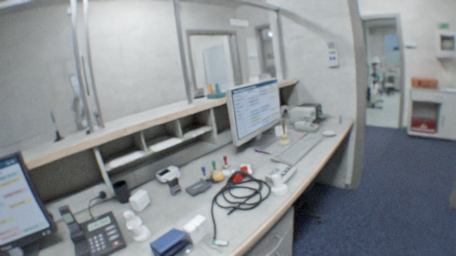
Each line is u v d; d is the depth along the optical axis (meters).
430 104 2.315
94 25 1.973
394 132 2.739
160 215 0.727
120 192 0.793
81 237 0.513
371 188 1.641
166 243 0.493
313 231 1.338
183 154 1.180
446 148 1.806
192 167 1.138
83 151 0.795
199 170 1.092
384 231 1.106
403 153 2.066
